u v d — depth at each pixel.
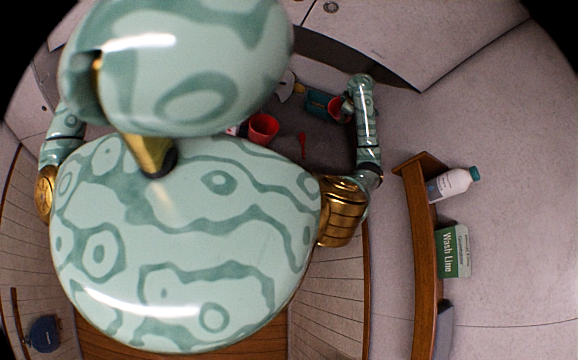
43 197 0.094
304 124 0.804
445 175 0.374
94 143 0.114
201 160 0.161
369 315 0.666
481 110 0.303
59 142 0.099
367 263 0.720
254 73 0.063
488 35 0.149
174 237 0.134
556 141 0.109
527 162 0.207
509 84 0.188
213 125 0.080
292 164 0.207
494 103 0.257
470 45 0.226
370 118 0.486
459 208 0.406
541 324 0.129
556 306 0.103
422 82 0.443
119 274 0.105
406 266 0.564
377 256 0.697
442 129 0.442
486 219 0.328
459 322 0.351
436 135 0.466
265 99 0.087
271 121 0.641
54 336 0.329
